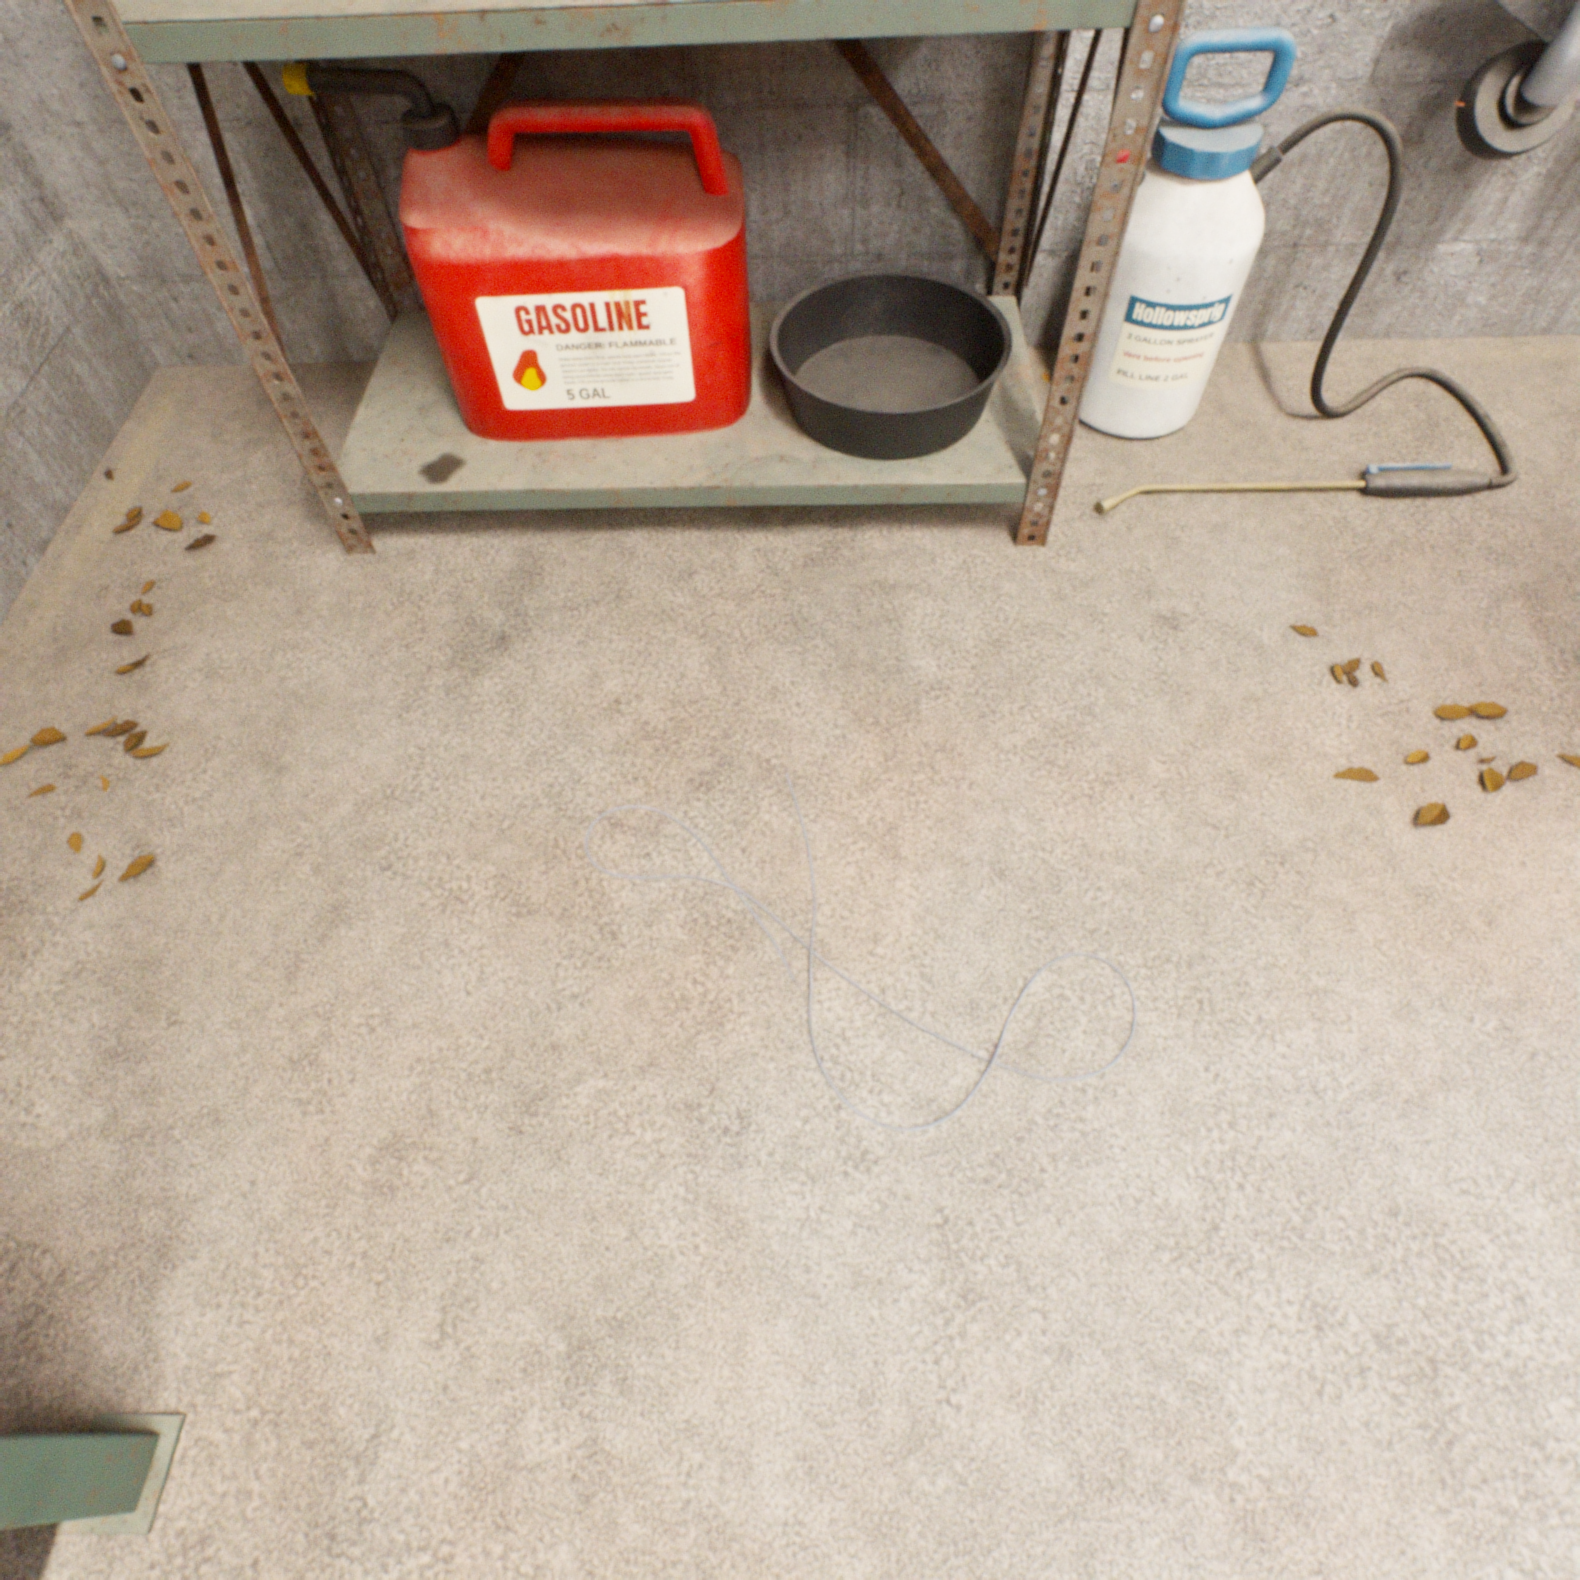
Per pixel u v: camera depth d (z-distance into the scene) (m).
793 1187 0.839
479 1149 0.867
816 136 1.261
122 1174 0.867
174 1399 0.770
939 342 1.323
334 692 1.168
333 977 0.964
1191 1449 0.726
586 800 1.068
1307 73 1.190
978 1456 0.728
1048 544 1.256
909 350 1.330
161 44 0.826
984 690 1.130
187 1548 0.718
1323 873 0.983
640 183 1.121
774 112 1.240
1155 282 1.174
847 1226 0.820
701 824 1.046
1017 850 1.013
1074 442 1.365
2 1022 0.951
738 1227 0.823
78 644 1.229
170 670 1.198
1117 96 0.833
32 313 1.308
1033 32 1.138
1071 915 0.970
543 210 1.075
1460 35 1.156
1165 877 0.988
